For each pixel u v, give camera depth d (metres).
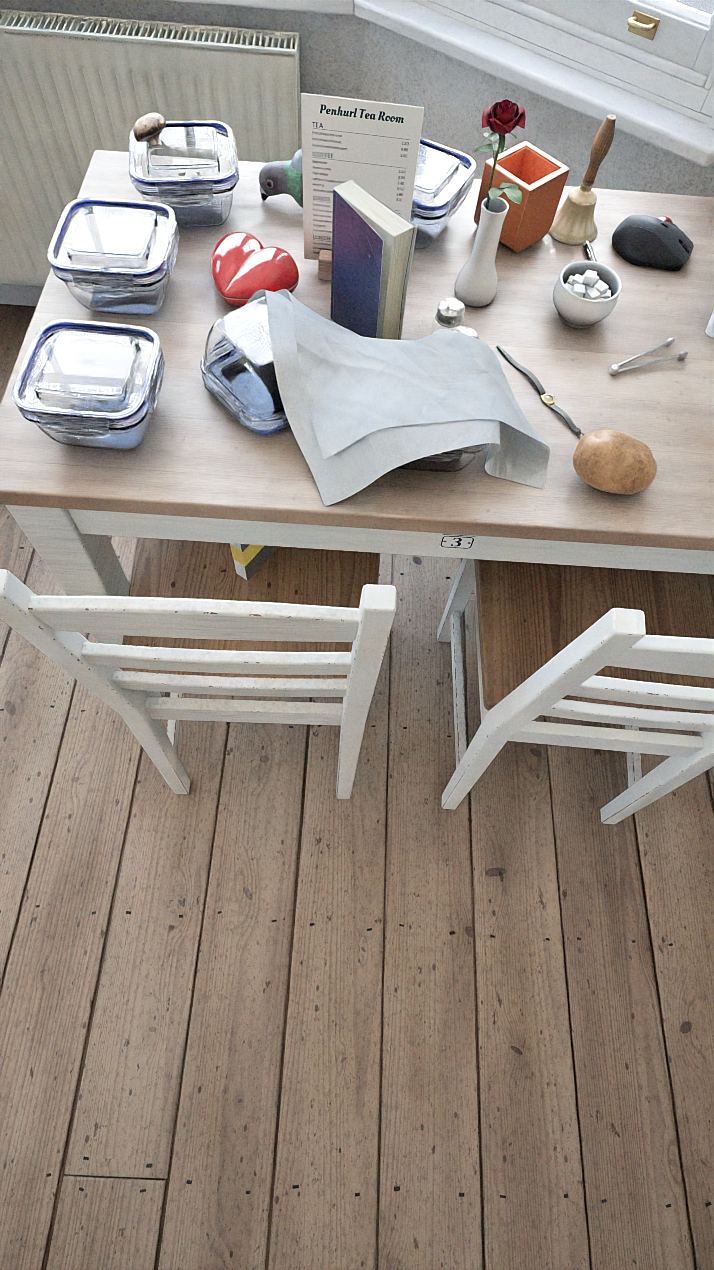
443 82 1.365
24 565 1.609
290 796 1.397
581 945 1.297
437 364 0.793
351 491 0.795
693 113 1.150
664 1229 1.113
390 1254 1.082
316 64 1.443
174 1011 1.217
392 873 1.340
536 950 1.290
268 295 0.823
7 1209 1.084
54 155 1.522
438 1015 1.234
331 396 0.796
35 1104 1.147
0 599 0.577
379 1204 1.114
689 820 1.414
